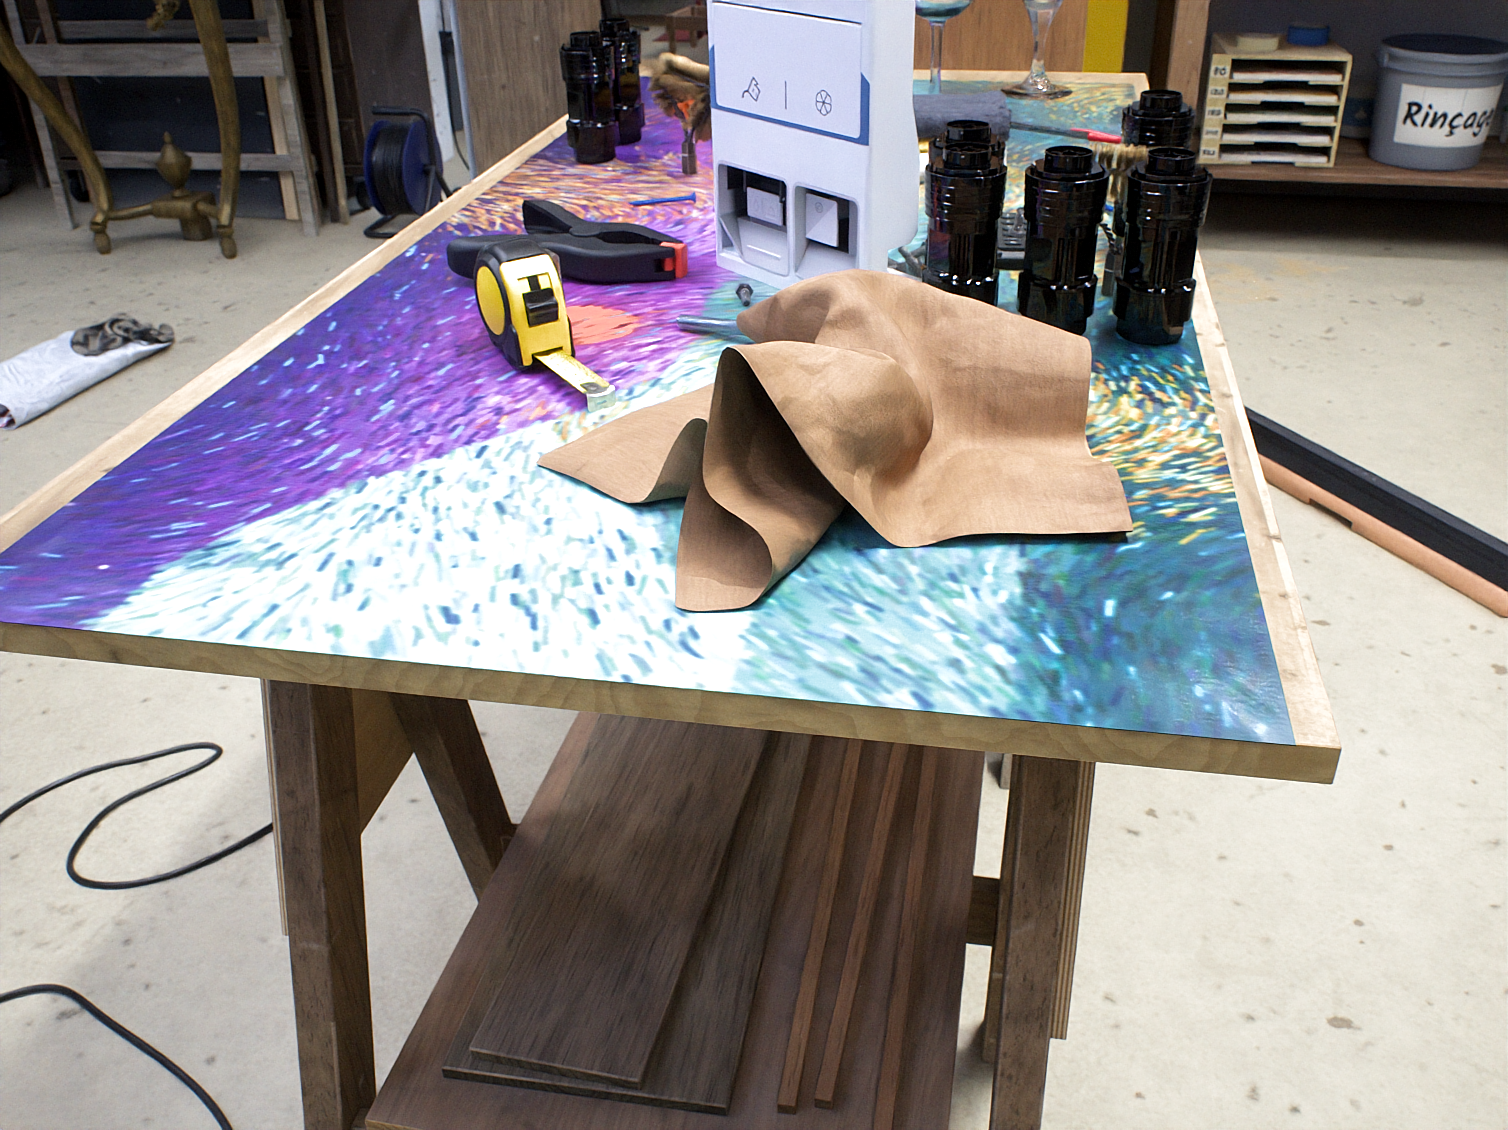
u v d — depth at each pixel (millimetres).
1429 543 1909
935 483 667
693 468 645
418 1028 926
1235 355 2647
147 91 3558
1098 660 535
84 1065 1229
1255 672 526
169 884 1434
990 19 1725
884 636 554
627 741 1163
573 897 1001
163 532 647
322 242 3457
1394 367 2579
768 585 571
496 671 544
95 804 1551
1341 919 1350
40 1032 1263
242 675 573
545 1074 877
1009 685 522
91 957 1345
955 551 613
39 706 1721
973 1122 1158
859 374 606
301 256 3358
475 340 859
